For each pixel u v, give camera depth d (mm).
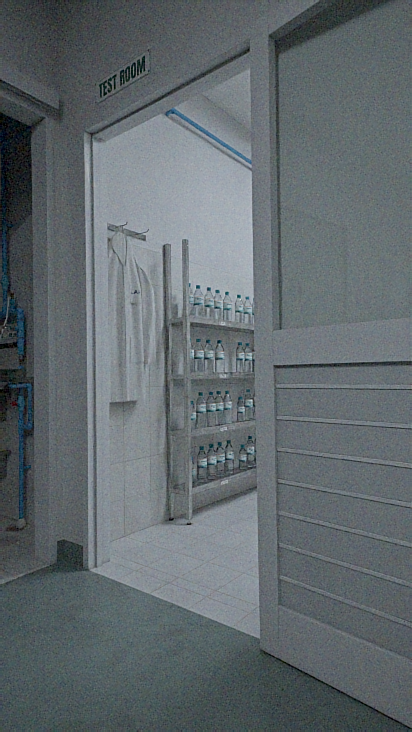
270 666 1401
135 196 2673
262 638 1468
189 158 3073
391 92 1293
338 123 1388
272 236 1456
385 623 1205
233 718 1195
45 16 2237
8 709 1245
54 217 2241
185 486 2729
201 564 2151
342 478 1290
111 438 2484
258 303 1484
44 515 2200
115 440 2506
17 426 2883
